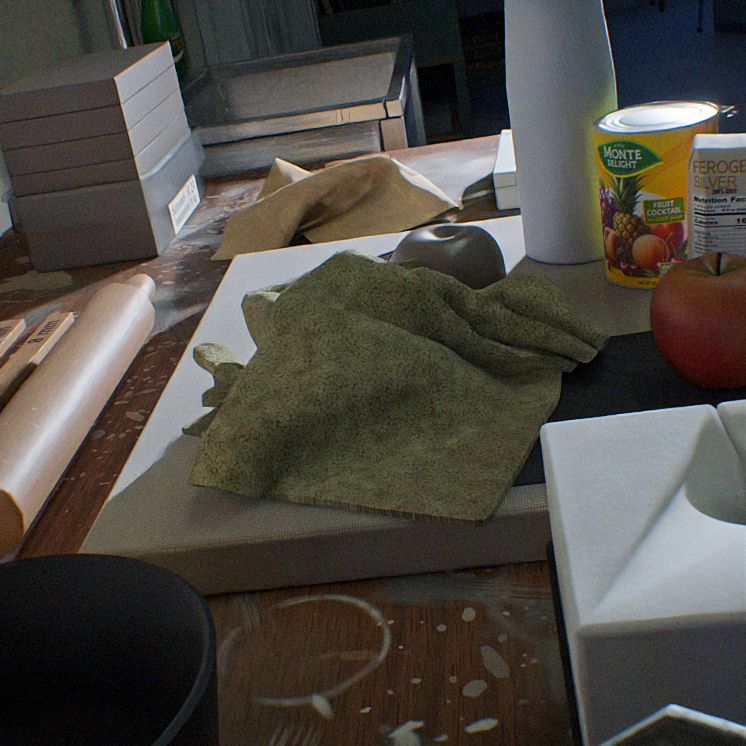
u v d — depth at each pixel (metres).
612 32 6.789
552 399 0.596
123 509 0.576
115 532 0.556
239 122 1.381
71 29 1.596
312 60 1.862
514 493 0.529
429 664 0.474
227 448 0.551
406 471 0.553
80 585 0.417
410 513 0.521
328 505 0.543
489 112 5.299
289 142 1.403
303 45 4.041
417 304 0.614
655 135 0.688
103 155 1.054
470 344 0.614
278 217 1.037
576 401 0.602
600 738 0.307
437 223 1.042
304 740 0.444
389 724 0.445
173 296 0.973
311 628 0.510
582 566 0.320
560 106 0.750
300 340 0.589
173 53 1.788
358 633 0.501
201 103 1.800
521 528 0.520
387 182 1.057
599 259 0.793
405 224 1.027
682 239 0.712
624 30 6.785
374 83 1.874
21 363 0.859
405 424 0.585
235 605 0.536
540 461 0.550
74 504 0.655
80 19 1.639
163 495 0.583
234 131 1.383
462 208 1.065
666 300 0.566
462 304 0.621
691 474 0.356
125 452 0.707
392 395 0.579
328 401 0.566
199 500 0.572
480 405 0.599
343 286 0.618
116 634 0.417
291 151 1.407
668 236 0.712
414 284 0.612
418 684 0.464
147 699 0.417
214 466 0.550
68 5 1.597
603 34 0.750
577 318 0.621
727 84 5.029
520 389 0.616
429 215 1.034
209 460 0.553
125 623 0.414
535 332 0.616
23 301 1.030
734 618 0.291
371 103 1.361
